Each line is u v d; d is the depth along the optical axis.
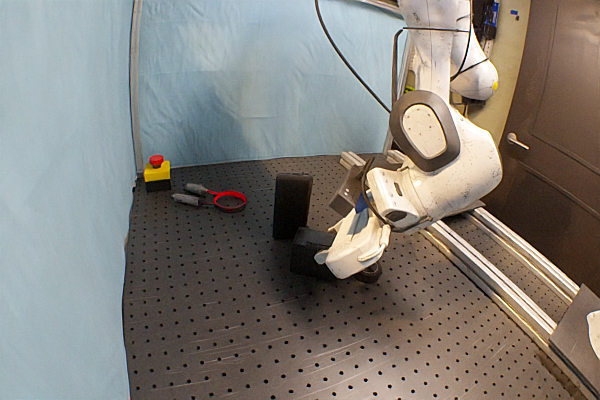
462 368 0.361
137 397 0.251
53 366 0.115
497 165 0.329
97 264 0.291
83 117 0.266
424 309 0.469
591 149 0.782
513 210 1.182
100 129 0.359
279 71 0.789
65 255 0.191
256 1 0.649
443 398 0.317
